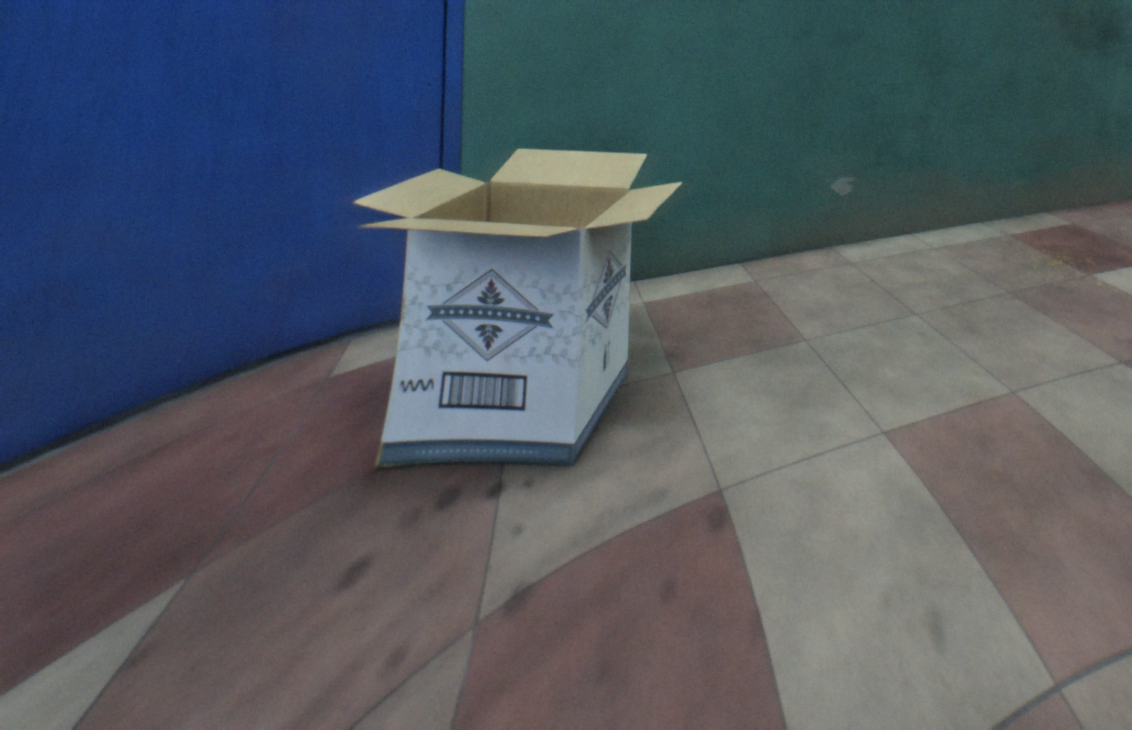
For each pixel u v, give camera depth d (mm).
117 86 1025
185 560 819
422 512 783
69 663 775
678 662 629
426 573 724
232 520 842
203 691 708
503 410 830
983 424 903
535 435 823
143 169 1035
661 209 1349
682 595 670
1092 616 698
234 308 1075
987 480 809
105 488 948
